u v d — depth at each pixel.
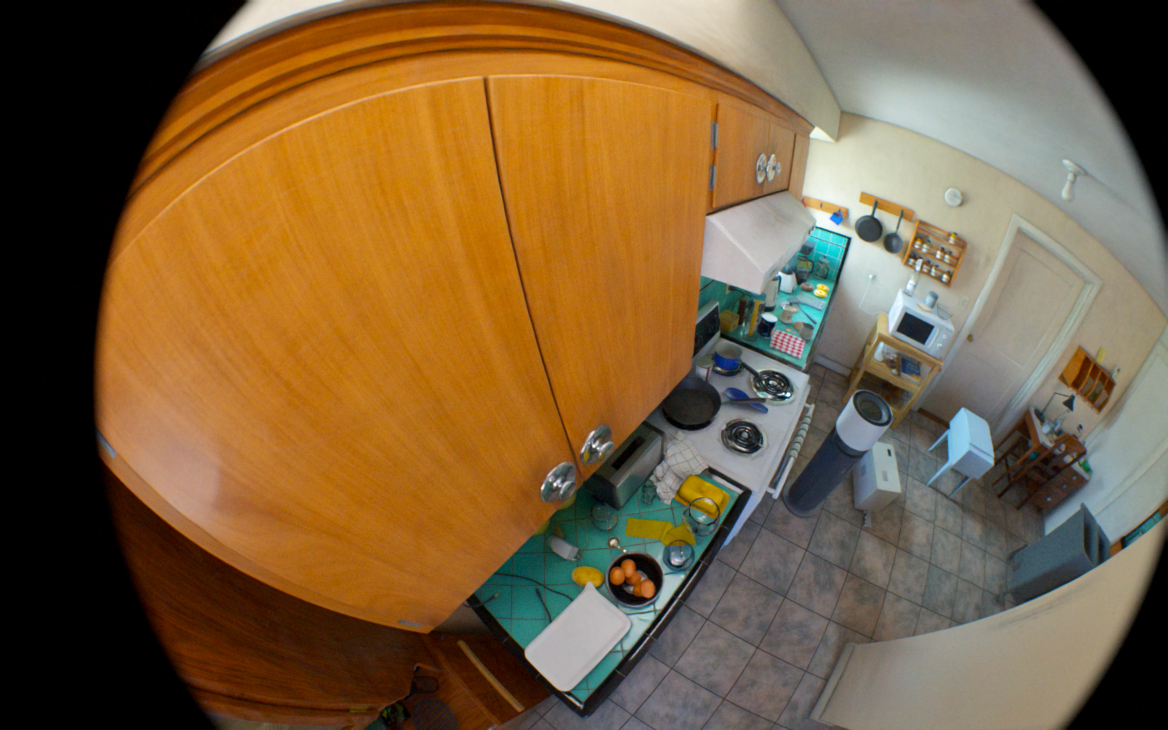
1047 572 0.581
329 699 0.173
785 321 1.771
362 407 0.208
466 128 0.178
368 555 0.243
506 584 0.799
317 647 0.256
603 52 0.224
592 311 0.427
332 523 0.197
